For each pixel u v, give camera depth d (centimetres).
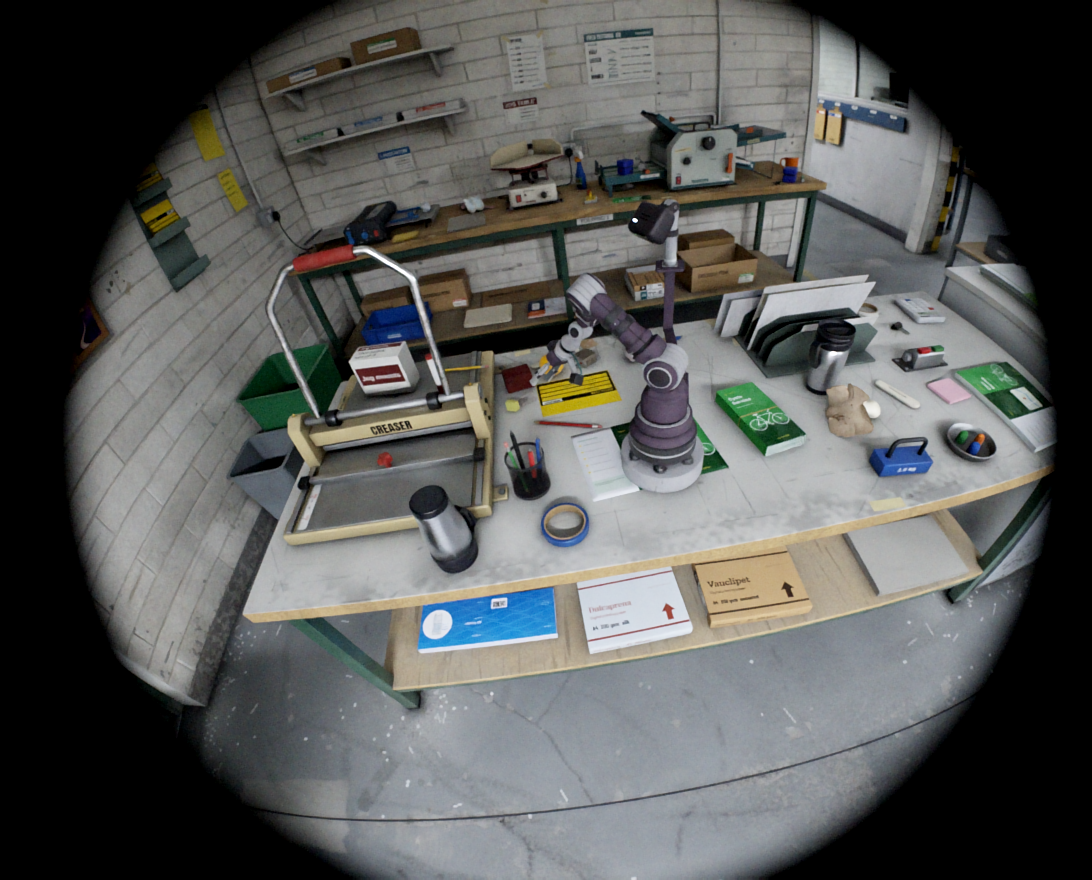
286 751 125.6
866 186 382.6
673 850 97.6
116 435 124.1
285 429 191.2
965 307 121.3
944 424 89.8
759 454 91.6
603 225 303.1
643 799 108.3
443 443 100.9
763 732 116.0
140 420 135.5
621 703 128.4
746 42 229.7
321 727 131.3
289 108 230.4
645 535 80.7
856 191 398.6
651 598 126.5
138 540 126.5
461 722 129.6
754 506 82.1
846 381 105.1
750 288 269.2
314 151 240.2
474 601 134.0
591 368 123.7
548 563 79.1
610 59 234.0
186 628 138.9
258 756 124.1
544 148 245.6
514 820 107.9
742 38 228.0
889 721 110.3
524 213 236.2
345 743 127.1
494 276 320.3
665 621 120.8
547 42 225.5
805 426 95.7
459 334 272.9
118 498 121.3
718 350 122.1
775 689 124.2
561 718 127.4
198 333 170.0
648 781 111.5
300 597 79.8
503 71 233.9
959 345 110.2
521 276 322.5
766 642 135.2
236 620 164.5
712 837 98.4
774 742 113.5
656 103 252.9
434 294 292.9
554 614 127.6
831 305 106.8
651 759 115.7
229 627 160.2
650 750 117.5
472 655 124.3
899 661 122.3
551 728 125.5
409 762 121.8
